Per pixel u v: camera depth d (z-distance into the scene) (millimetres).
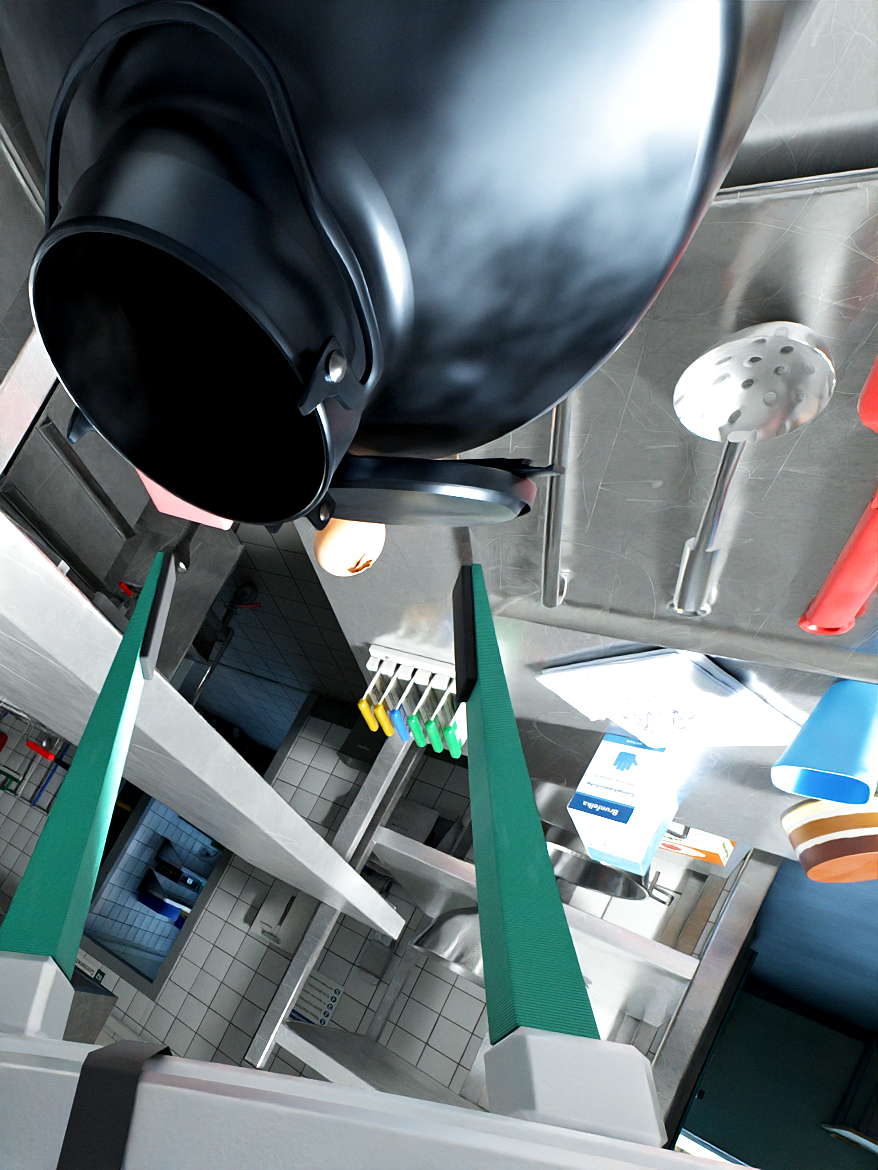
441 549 786
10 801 5127
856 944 3861
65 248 199
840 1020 5365
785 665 678
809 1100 5293
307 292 165
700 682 760
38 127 226
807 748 670
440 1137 71
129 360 239
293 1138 72
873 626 615
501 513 264
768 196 393
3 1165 72
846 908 3500
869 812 814
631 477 584
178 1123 73
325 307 168
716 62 150
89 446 1978
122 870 6323
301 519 871
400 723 1082
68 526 2013
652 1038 1808
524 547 715
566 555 698
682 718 858
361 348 183
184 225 157
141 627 146
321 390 166
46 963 105
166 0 154
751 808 1002
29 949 108
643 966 1199
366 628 1052
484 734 126
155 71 169
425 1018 3416
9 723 5427
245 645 4185
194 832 7075
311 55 154
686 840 1508
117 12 163
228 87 162
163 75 168
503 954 105
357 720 3906
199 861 7372
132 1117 74
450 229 172
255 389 313
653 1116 91
